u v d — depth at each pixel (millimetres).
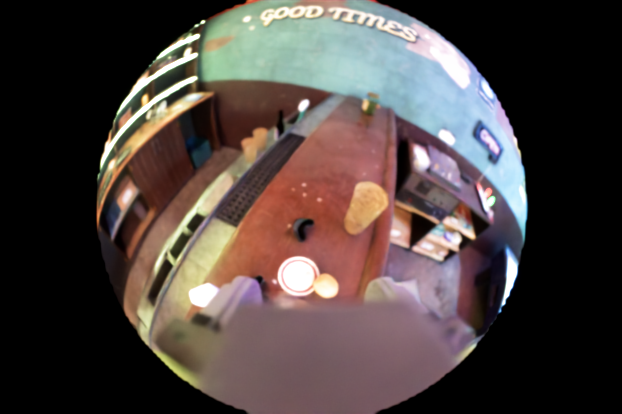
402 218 1653
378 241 455
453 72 627
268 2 508
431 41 493
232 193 521
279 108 1590
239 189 542
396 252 1661
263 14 698
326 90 1297
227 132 2075
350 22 689
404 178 1139
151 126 1029
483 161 1010
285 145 708
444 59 580
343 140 758
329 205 529
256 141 883
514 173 708
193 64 1133
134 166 889
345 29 769
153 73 594
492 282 962
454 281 1481
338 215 512
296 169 601
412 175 1060
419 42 588
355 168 649
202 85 1545
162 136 1122
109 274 439
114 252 681
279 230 459
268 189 534
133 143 865
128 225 1178
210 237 439
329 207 525
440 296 1371
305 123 857
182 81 1212
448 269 1579
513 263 773
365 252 453
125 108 540
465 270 1575
